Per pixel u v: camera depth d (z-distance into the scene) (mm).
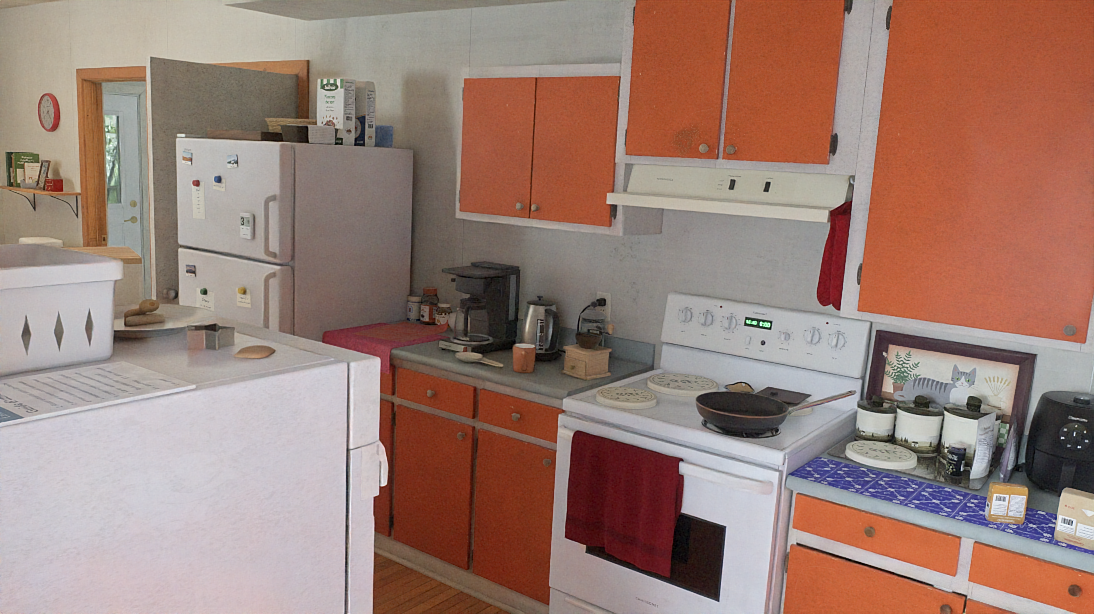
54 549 844
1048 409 2415
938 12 2324
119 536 895
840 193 2633
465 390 3312
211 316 1253
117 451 880
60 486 840
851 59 2490
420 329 3911
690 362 3287
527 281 3803
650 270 3427
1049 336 2249
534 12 3627
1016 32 2220
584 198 3193
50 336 990
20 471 808
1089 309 2190
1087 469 2349
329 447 1102
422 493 3516
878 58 2446
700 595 2613
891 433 2783
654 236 3400
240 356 1096
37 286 961
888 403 2816
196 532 967
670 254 3366
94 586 882
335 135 3771
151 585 932
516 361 3221
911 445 2689
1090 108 2143
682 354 3306
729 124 2713
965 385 2756
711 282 3274
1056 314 2234
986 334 2356
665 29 2810
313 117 4539
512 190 3391
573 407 2844
